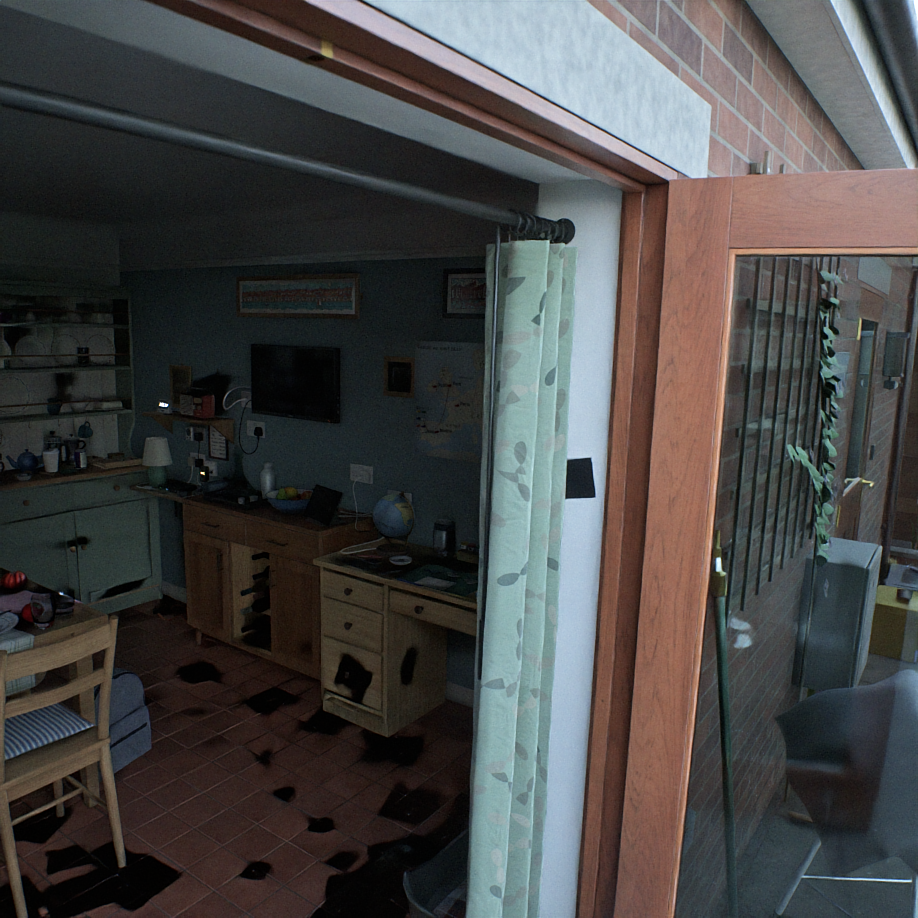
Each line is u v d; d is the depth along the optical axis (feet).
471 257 10.953
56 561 14.187
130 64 5.814
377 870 8.238
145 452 14.883
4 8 4.721
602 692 4.946
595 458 4.899
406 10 2.324
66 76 6.104
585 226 4.739
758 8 5.162
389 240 11.768
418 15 2.372
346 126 7.601
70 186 11.231
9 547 13.430
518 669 4.642
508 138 3.268
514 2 2.794
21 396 14.552
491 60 2.721
